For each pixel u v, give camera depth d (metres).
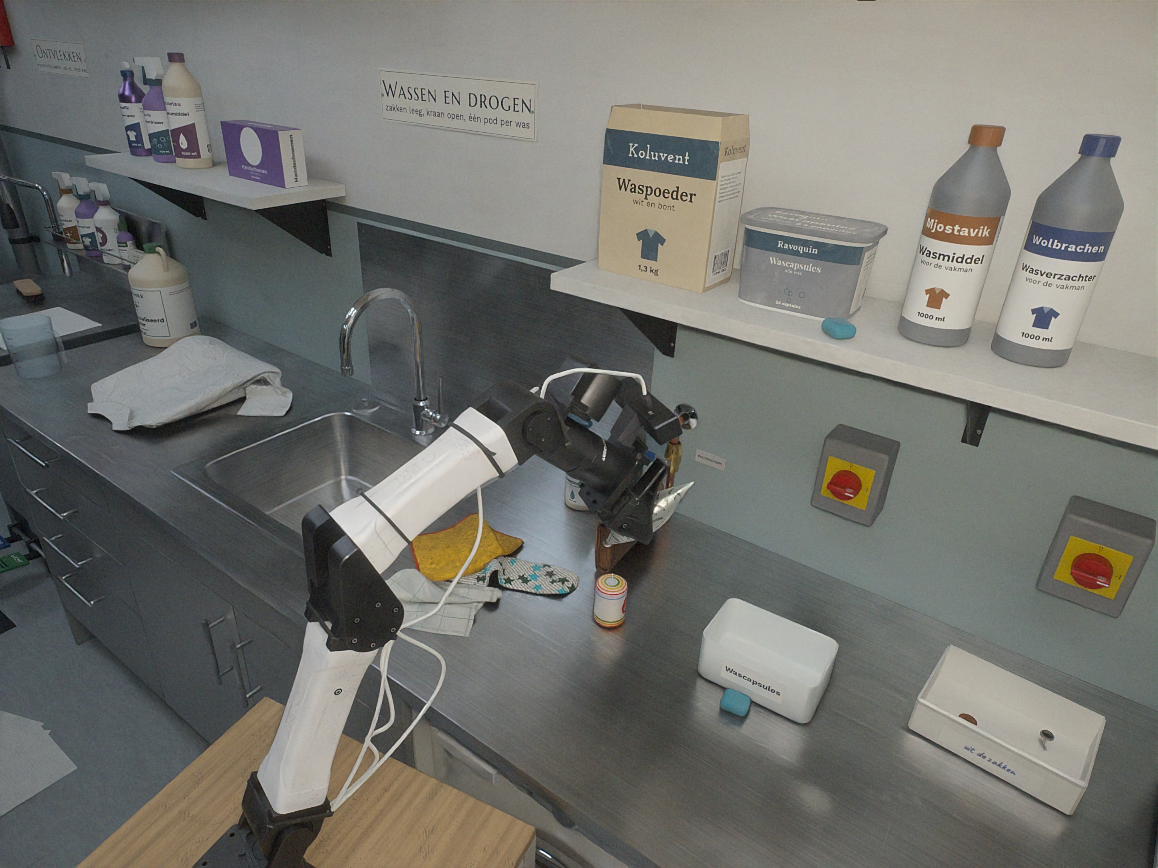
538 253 1.469
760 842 0.880
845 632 1.201
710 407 1.356
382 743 1.268
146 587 1.734
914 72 0.985
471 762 1.149
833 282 0.977
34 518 2.120
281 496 1.746
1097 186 0.802
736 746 0.998
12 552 2.740
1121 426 0.777
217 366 1.894
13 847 1.775
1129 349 0.951
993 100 0.944
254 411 1.787
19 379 1.905
